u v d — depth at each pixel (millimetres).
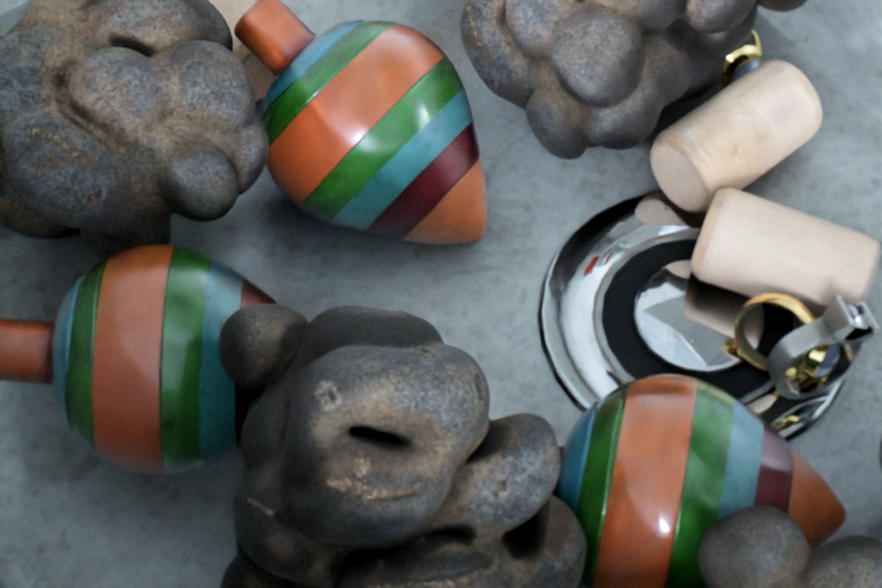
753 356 393
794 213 396
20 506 374
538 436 318
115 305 353
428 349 315
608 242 418
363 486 299
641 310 403
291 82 400
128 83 369
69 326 357
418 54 399
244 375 333
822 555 293
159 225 383
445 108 397
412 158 392
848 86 450
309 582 313
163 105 374
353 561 318
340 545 310
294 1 474
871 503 369
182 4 395
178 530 370
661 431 330
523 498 314
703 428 331
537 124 409
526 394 392
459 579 304
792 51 459
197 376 349
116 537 369
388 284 413
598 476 331
